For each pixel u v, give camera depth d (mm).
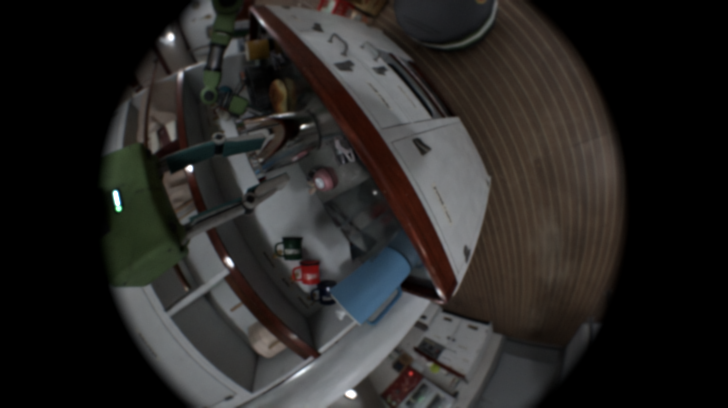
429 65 631
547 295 563
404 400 941
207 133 437
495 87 453
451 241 333
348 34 370
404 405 865
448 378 1046
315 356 306
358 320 286
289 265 552
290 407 167
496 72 398
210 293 348
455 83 602
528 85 312
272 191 147
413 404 836
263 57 316
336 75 268
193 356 125
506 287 930
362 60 343
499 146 617
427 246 275
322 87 234
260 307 284
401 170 281
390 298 494
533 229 612
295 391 216
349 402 763
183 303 173
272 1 776
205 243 387
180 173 254
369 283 335
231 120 509
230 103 307
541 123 359
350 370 288
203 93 216
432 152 374
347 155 308
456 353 1155
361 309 296
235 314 379
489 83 464
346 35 360
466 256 362
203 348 166
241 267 319
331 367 294
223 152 116
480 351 1007
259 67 354
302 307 530
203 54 1342
